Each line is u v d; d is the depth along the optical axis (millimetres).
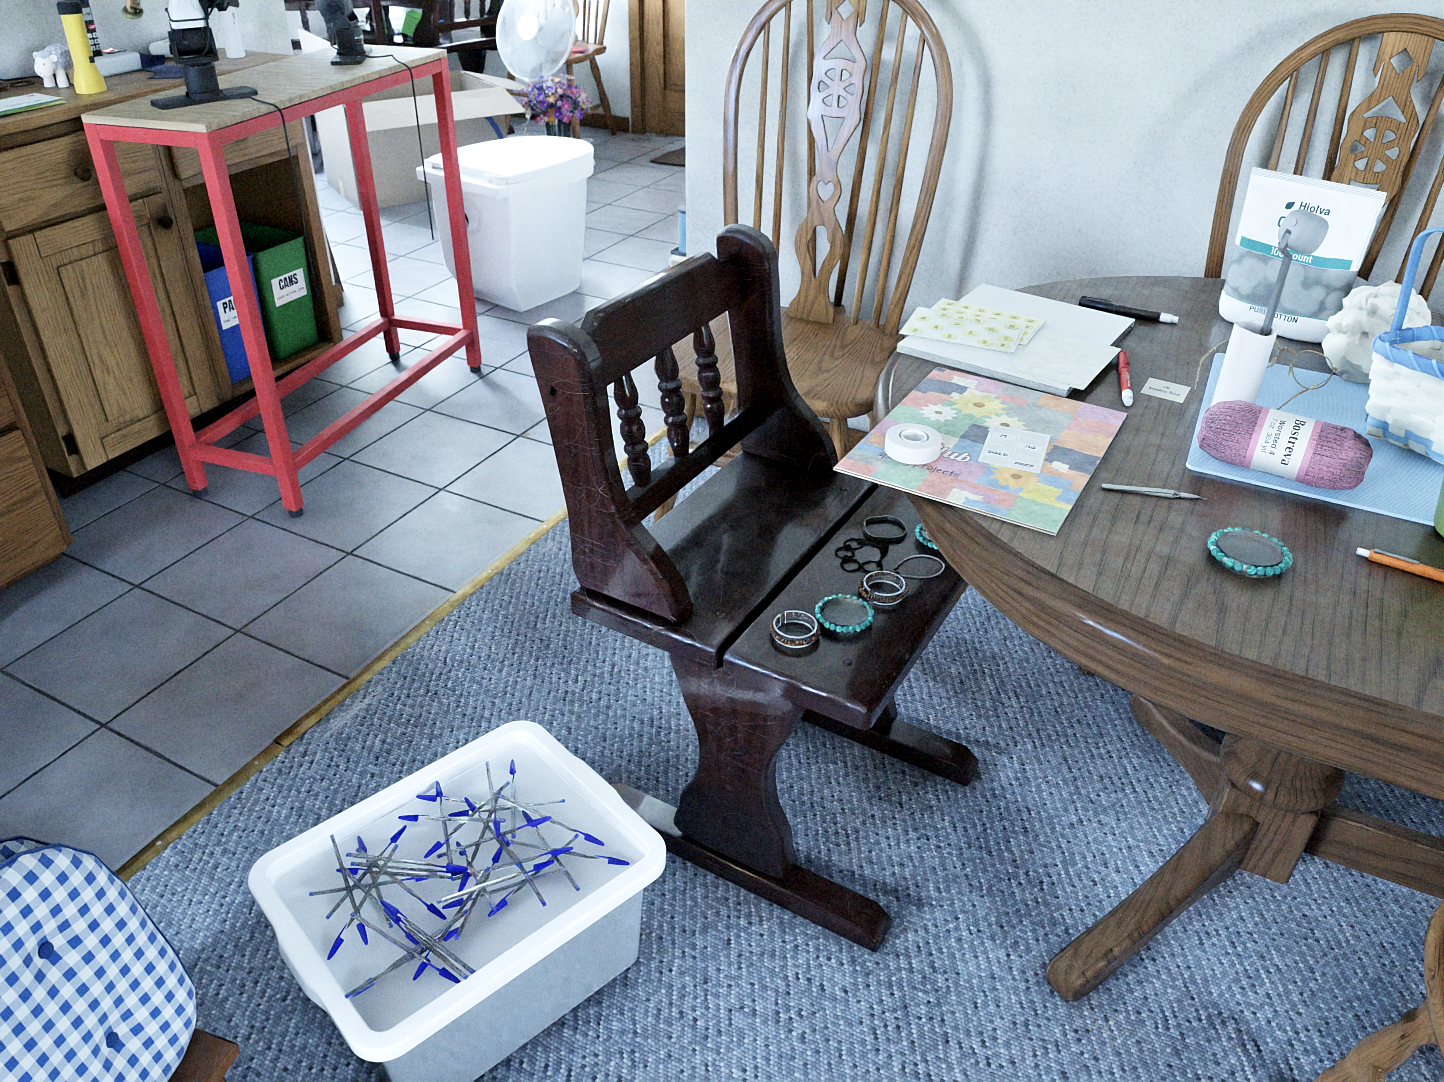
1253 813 1473
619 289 3657
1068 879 1613
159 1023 1117
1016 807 1734
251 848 1639
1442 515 1029
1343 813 1471
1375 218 1344
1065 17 1994
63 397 2315
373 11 4557
